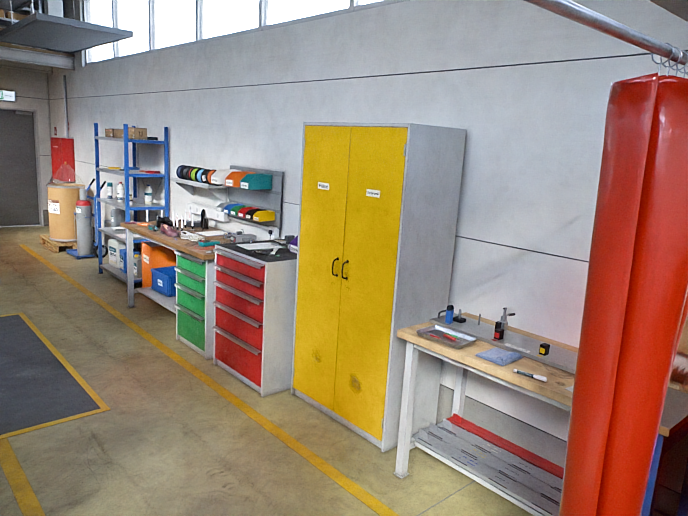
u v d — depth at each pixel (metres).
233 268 4.059
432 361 3.458
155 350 4.649
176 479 2.926
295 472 3.048
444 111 3.382
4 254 7.777
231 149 5.326
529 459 2.895
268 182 4.766
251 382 4.049
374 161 3.134
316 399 3.759
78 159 8.940
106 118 7.808
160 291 5.622
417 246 3.138
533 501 2.547
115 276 6.609
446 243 3.316
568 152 2.822
